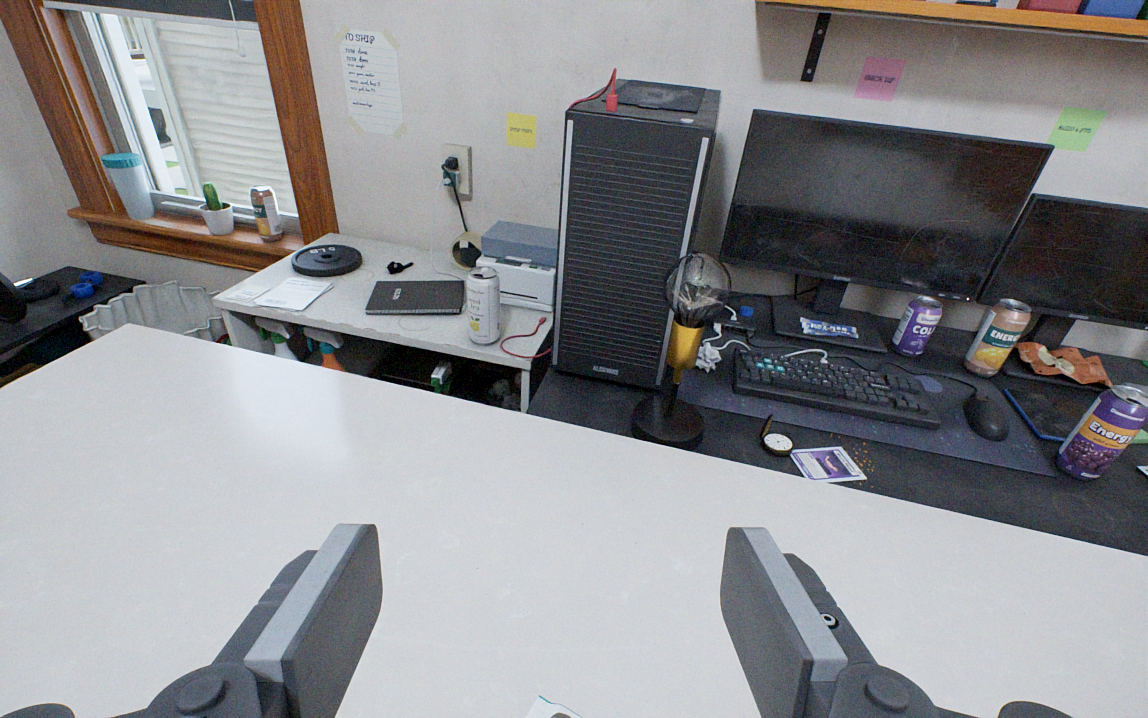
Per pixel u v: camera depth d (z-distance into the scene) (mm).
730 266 1427
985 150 1045
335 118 1460
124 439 721
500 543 632
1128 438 859
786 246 1223
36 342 1833
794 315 1312
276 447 730
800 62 1160
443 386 1311
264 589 564
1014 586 638
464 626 548
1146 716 526
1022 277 1147
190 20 1419
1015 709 72
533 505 683
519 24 1243
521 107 1337
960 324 1372
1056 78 1079
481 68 1311
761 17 1135
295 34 1349
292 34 1351
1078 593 637
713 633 562
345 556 100
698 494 719
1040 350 1217
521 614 563
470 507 672
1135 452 995
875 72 1139
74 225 1873
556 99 1309
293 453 724
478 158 1428
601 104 855
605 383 1045
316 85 1424
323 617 88
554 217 1466
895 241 1166
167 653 505
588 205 855
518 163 1411
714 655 543
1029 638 585
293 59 1383
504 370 1695
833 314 1326
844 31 1116
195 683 71
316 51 1378
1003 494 878
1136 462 971
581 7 1198
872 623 585
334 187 1569
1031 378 1167
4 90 1622
